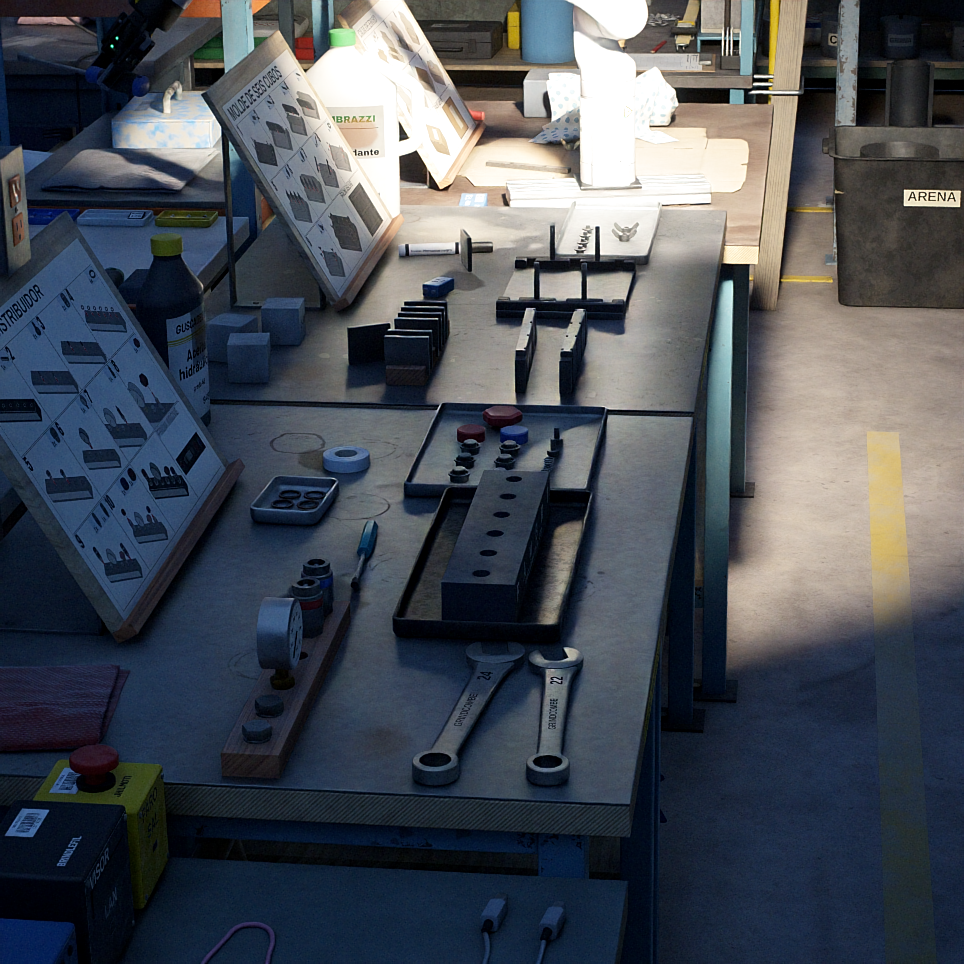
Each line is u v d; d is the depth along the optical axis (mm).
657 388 3037
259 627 2151
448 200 4199
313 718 2185
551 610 2393
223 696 2230
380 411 2972
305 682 2203
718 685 4201
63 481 2363
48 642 2349
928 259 6301
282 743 2090
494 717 2180
